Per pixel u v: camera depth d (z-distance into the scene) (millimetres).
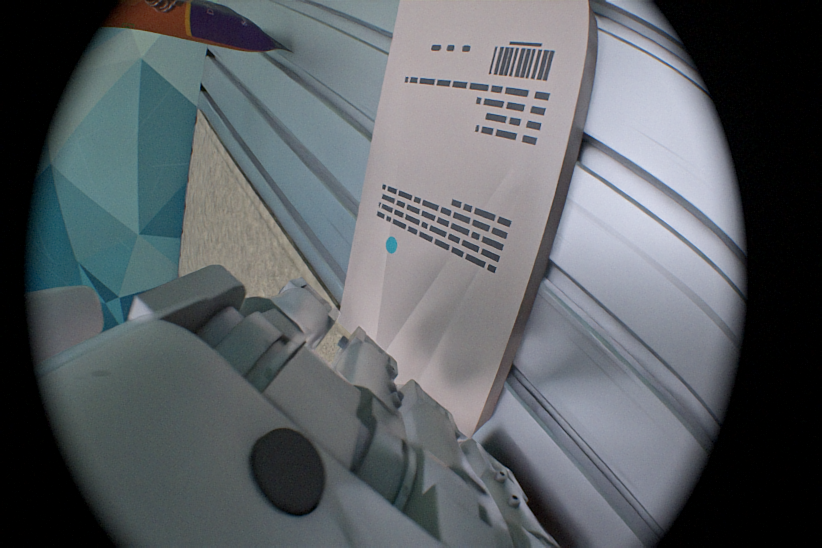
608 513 115
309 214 244
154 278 530
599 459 119
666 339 100
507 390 144
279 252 272
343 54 203
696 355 93
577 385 123
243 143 335
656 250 101
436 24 133
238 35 213
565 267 123
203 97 402
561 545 129
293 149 254
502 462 148
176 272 553
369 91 190
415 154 147
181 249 508
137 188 431
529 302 128
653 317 103
